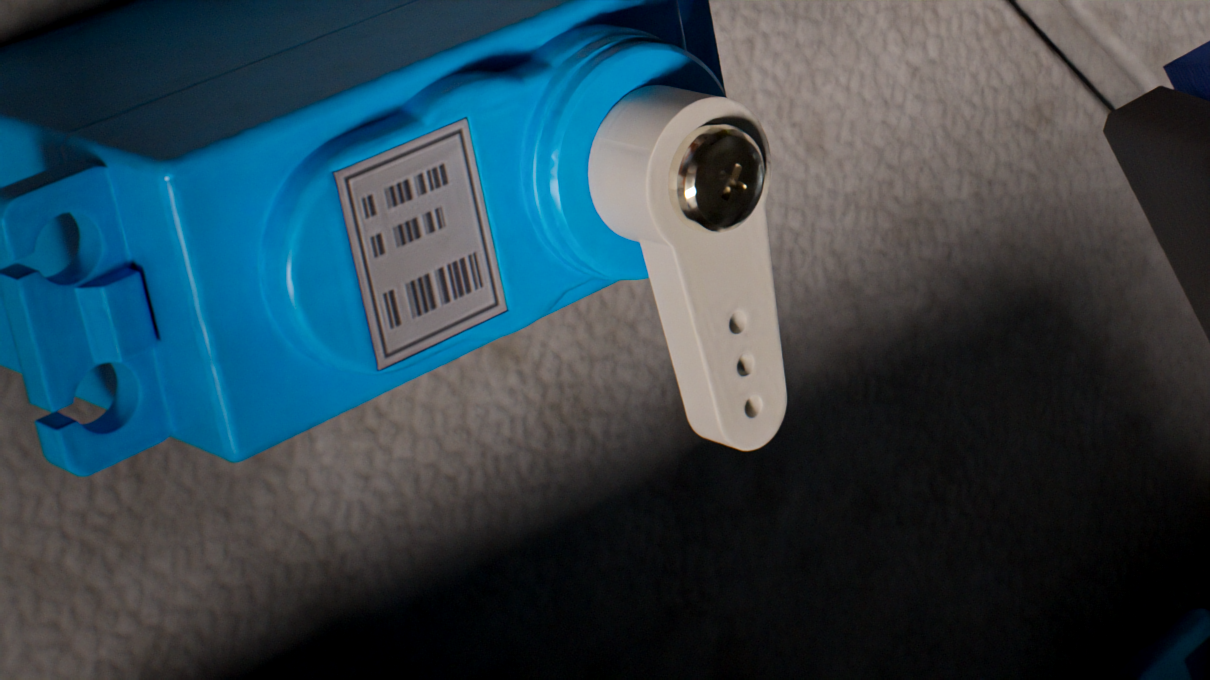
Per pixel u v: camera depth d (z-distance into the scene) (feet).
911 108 0.891
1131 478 0.980
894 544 0.907
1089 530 0.968
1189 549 1.005
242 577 0.747
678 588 0.848
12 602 0.704
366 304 0.604
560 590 0.819
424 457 0.782
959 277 0.913
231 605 0.746
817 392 0.877
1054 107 0.934
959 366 0.918
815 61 0.862
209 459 0.737
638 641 0.840
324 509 0.762
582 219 0.627
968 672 0.936
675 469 0.843
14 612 0.705
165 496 0.730
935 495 0.917
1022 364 0.937
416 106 0.614
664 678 0.849
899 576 0.910
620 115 0.625
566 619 0.821
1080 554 0.967
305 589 0.761
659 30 0.662
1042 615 0.957
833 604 0.892
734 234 0.630
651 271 0.628
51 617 0.712
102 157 0.598
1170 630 0.963
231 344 0.595
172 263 0.590
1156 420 0.985
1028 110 0.926
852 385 0.887
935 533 0.919
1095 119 0.948
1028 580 0.951
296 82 0.621
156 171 0.583
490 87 0.620
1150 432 0.984
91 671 0.721
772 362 0.641
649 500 0.837
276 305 0.596
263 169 0.596
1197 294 0.222
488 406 0.795
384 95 0.614
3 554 0.701
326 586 0.765
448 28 0.642
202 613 0.741
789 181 0.860
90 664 0.720
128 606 0.726
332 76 0.621
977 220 0.916
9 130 0.627
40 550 0.708
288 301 0.593
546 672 0.818
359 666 0.775
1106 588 0.977
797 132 0.860
